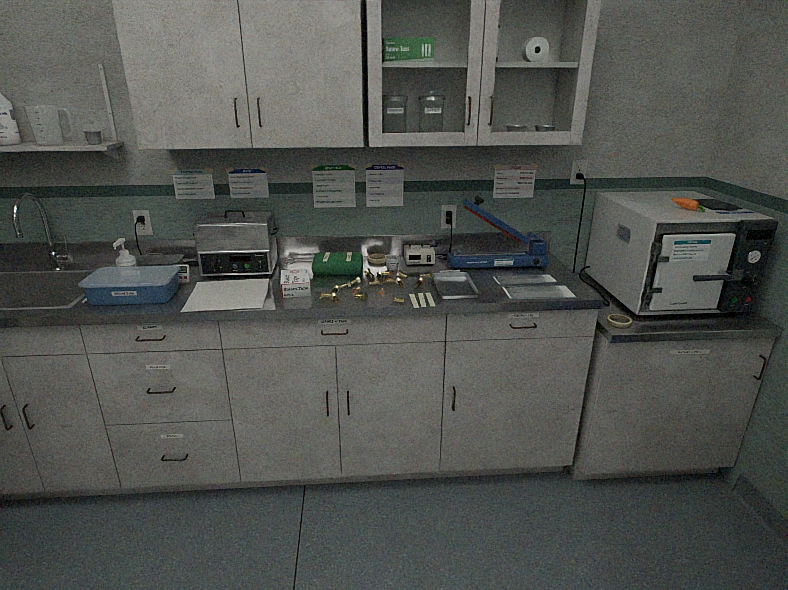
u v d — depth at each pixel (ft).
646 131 7.678
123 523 7.023
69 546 6.682
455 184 7.785
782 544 6.681
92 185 7.425
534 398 7.070
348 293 6.684
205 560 6.486
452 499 7.410
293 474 7.285
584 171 7.829
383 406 6.949
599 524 6.994
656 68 7.345
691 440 7.296
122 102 7.034
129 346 6.349
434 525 6.983
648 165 7.879
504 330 6.628
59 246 7.664
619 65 7.295
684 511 7.199
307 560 6.484
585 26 6.131
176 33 5.863
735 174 7.376
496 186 7.829
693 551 6.596
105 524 7.008
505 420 7.179
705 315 6.968
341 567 6.391
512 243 8.143
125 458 6.982
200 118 6.227
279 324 6.375
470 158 7.651
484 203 7.930
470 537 6.801
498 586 6.150
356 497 7.448
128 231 7.716
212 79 6.071
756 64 6.939
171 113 6.183
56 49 6.736
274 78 6.114
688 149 7.827
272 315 6.251
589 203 8.047
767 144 6.793
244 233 6.964
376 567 6.390
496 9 5.995
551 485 7.658
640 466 7.417
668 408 7.049
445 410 7.044
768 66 6.741
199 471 7.151
